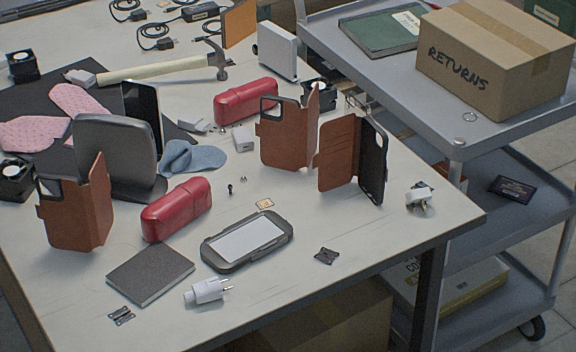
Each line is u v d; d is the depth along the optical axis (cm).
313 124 172.0
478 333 219.9
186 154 172.7
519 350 235.2
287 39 191.7
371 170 165.2
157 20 221.1
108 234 159.3
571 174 293.9
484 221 165.2
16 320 220.7
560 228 273.0
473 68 179.6
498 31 182.9
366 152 165.1
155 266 151.1
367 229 160.7
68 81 198.1
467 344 214.7
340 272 152.0
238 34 211.4
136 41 212.9
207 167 173.1
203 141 181.5
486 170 219.4
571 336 239.0
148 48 208.5
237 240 155.8
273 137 170.1
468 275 228.4
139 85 167.7
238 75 201.2
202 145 179.6
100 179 152.1
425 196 162.0
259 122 169.1
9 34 215.4
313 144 175.4
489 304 227.6
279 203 166.2
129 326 142.3
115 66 204.0
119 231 160.0
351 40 205.6
